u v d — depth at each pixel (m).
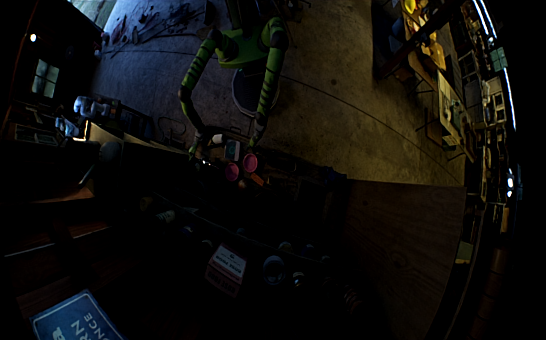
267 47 1.213
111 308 0.312
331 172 1.344
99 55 2.494
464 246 0.933
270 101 0.932
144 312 0.435
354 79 2.244
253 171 1.401
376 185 1.003
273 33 0.779
